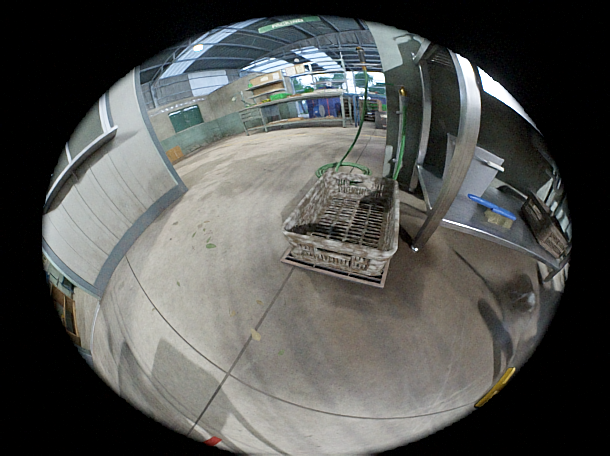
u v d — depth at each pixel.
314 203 0.603
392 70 0.244
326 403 0.210
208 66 1.738
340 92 1.686
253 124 4.196
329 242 0.384
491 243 0.440
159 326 0.394
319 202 0.655
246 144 2.237
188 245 0.693
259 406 0.202
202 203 0.966
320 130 2.270
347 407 0.188
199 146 4.314
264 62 2.619
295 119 2.614
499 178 0.384
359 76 7.539
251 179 1.077
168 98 1.956
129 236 0.786
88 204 0.353
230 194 0.970
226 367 0.306
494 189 0.425
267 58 2.431
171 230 0.819
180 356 0.313
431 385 0.170
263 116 2.626
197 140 4.097
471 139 0.144
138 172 0.707
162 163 0.876
